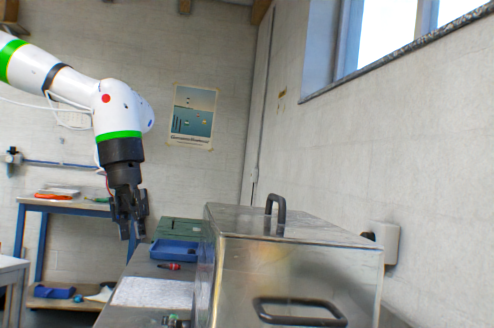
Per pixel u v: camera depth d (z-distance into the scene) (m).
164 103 3.409
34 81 1.095
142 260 1.453
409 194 0.905
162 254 1.484
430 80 0.873
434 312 0.776
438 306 0.767
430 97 0.866
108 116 0.934
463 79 0.766
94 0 3.336
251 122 3.330
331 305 0.486
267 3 3.016
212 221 0.585
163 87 3.408
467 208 0.718
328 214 1.384
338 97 1.411
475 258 0.686
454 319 0.720
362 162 1.163
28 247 3.280
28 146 3.277
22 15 3.267
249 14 3.495
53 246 3.304
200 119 3.446
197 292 0.703
